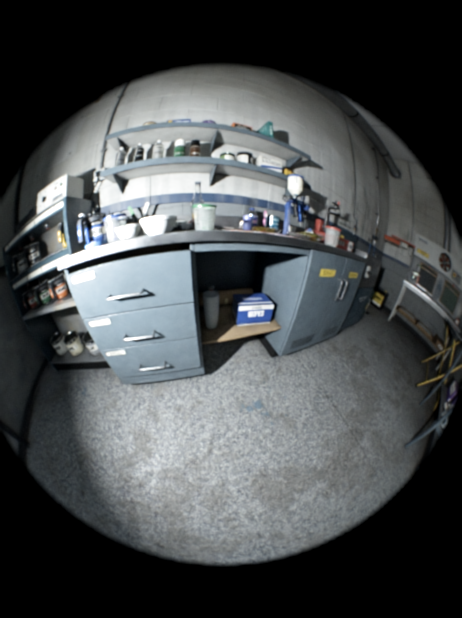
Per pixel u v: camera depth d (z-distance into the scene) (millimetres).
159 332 604
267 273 1034
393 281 1644
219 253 1051
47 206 240
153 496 283
